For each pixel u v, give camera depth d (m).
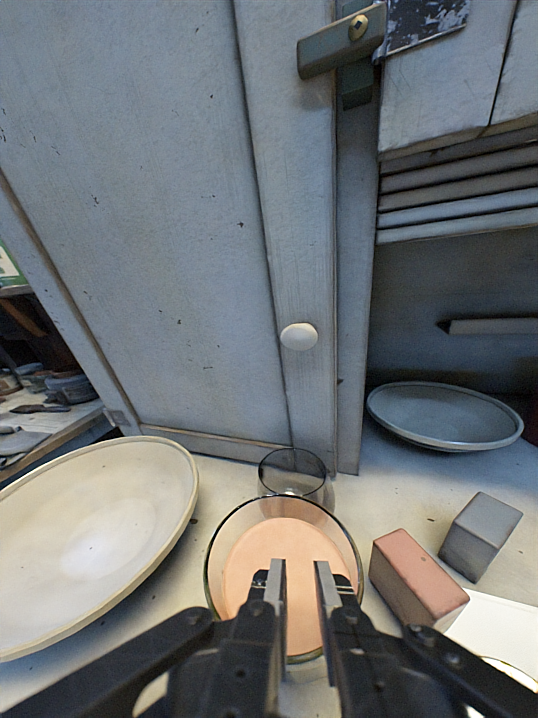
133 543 0.272
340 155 0.166
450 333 0.394
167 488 0.319
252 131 0.160
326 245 0.182
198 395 0.331
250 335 0.253
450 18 0.114
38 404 0.719
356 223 0.183
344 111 0.155
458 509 0.276
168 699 0.063
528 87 0.118
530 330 0.358
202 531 0.282
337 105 0.154
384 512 0.281
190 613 0.074
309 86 0.141
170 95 0.169
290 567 0.158
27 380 0.799
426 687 0.059
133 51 0.163
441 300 0.431
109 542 0.276
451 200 0.164
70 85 0.185
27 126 0.212
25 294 0.578
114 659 0.060
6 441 0.545
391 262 0.425
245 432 0.341
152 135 0.185
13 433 0.569
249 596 0.091
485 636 0.181
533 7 0.107
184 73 0.161
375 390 0.439
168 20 0.150
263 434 0.331
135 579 0.182
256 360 0.268
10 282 0.583
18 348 1.098
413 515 0.274
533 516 0.260
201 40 0.150
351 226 0.185
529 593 0.203
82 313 0.318
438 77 0.125
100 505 0.321
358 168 0.167
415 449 0.368
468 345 0.456
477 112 0.127
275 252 0.196
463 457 0.345
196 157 0.184
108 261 0.261
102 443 0.350
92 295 0.295
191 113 0.171
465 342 0.455
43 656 0.197
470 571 0.208
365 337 0.227
